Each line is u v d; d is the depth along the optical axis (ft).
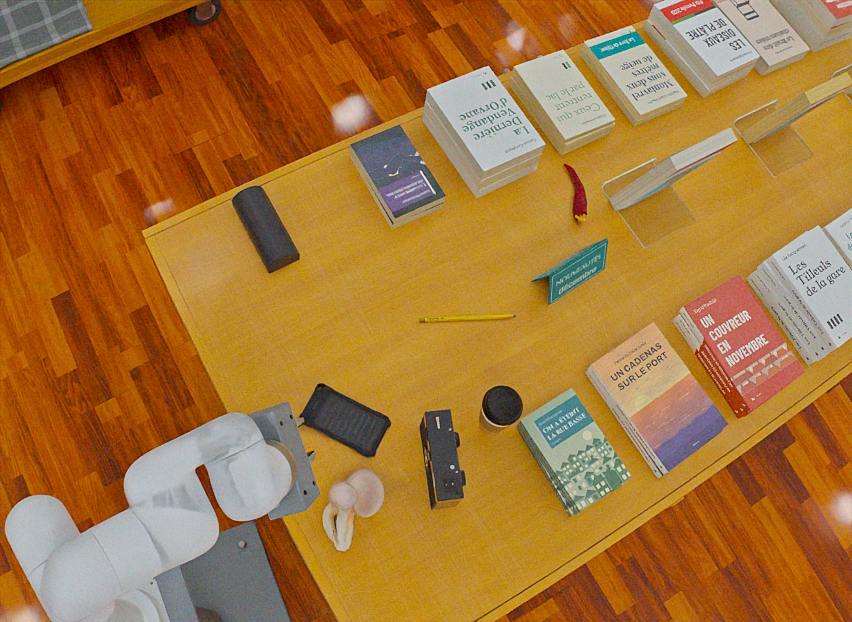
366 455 4.238
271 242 4.556
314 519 4.119
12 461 6.527
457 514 4.210
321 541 4.079
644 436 4.333
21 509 2.752
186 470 2.738
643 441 4.353
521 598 4.073
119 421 6.781
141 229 7.495
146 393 6.904
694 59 5.365
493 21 8.952
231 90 8.208
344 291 4.624
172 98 8.099
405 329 4.576
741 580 6.826
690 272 4.926
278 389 4.362
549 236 4.908
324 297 4.596
